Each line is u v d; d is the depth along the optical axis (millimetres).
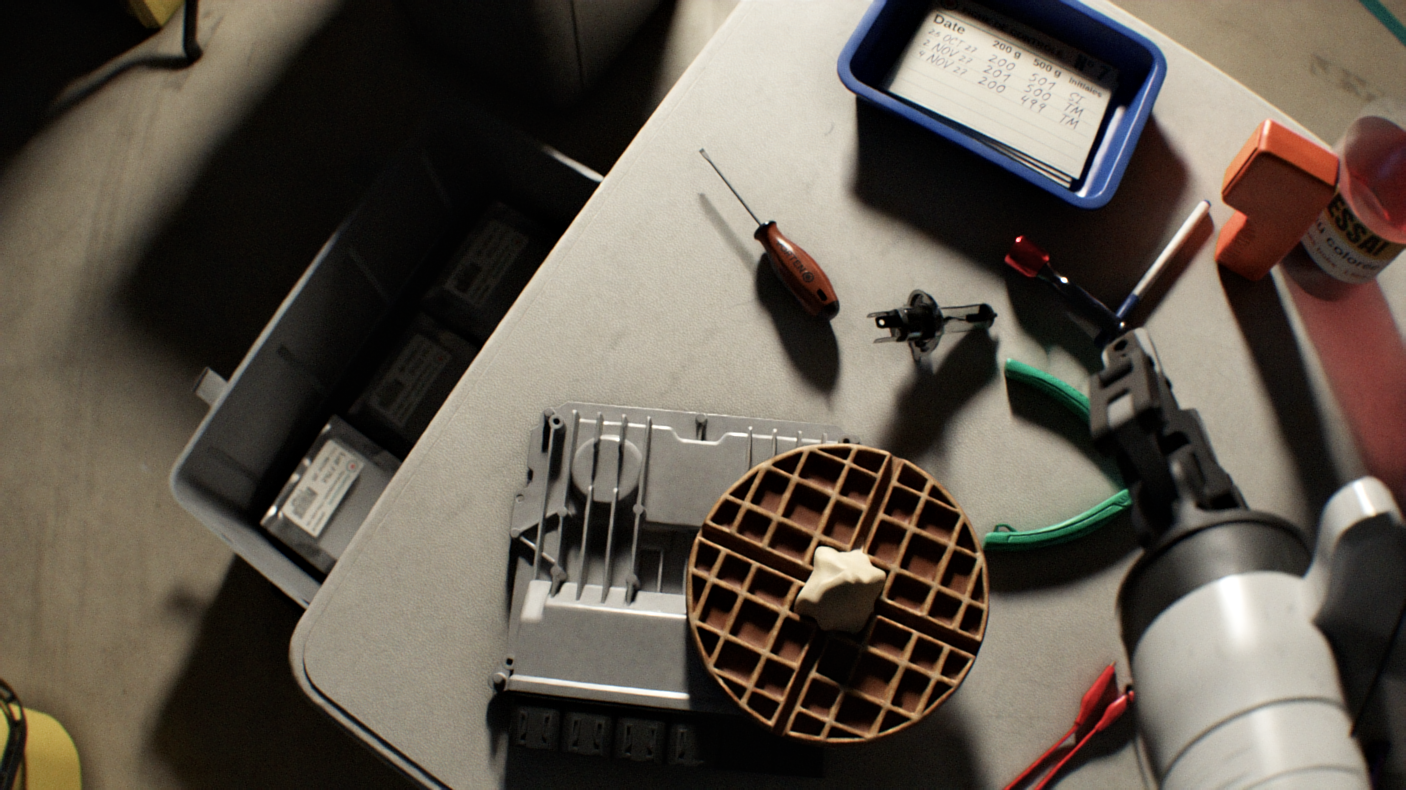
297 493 1442
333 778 1423
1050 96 826
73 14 1771
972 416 772
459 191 1559
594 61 1611
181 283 1613
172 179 1661
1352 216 680
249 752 1432
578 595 708
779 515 700
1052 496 756
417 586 748
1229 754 304
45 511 1523
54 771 1319
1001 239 805
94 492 1530
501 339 794
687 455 745
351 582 749
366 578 750
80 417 1561
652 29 1704
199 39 1732
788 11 858
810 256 782
